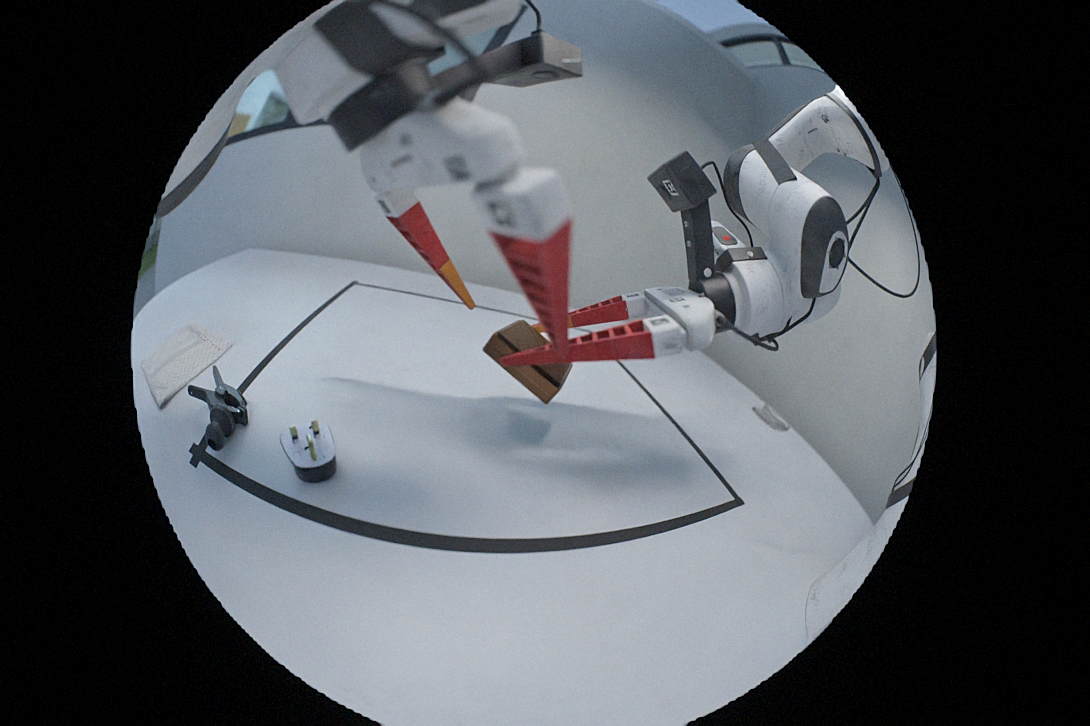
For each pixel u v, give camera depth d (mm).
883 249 307
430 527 186
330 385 285
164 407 79
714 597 153
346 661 51
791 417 756
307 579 95
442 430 296
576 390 476
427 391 349
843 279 552
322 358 321
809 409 680
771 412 626
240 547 73
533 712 54
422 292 699
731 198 245
